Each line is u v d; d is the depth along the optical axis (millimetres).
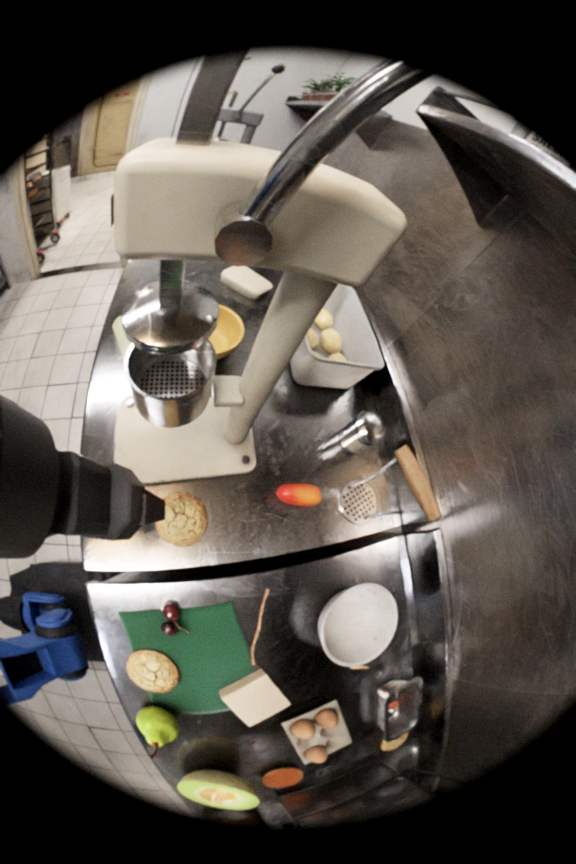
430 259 429
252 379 292
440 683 352
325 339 611
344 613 434
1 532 62
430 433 495
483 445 380
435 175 332
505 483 338
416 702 338
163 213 88
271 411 536
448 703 316
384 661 418
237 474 461
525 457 304
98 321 1343
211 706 286
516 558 299
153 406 243
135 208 79
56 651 321
